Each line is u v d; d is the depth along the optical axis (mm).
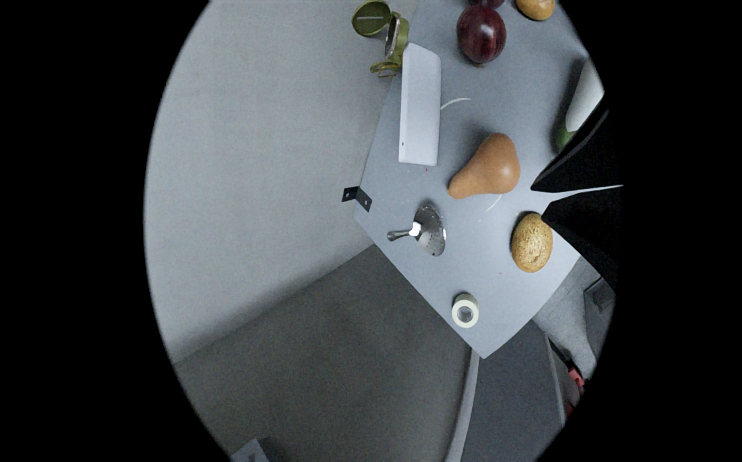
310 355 281
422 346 412
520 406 289
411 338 420
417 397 296
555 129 120
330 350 311
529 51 114
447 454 187
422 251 301
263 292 261
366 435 204
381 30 192
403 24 139
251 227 188
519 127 157
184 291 99
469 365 388
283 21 96
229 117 103
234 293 194
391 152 303
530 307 178
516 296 194
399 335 415
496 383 363
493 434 225
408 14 202
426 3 185
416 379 332
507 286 204
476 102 190
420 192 282
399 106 272
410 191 294
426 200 277
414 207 295
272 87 130
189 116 62
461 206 239
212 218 125
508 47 134
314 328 329
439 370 367
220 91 82
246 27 70
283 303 329
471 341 259
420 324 469
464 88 196
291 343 277
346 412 226
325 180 282
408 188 295
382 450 187
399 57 163
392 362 348
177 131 55
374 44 201
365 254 596
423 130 198
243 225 174
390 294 512
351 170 329
